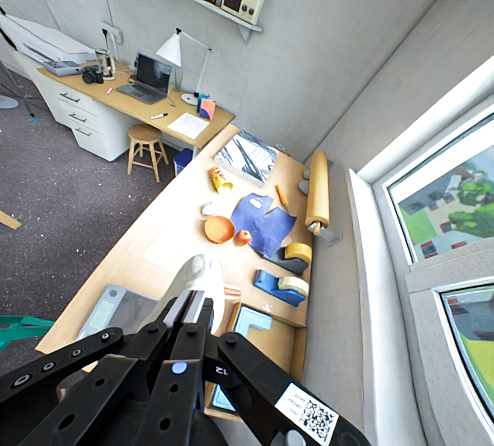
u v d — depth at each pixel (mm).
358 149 848
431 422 276
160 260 544
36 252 1014
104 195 1420
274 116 1456
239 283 609
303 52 1045
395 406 286
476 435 228
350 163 868
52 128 1521
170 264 551
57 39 1101
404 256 496
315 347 534
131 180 1600
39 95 1661
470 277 308
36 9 1204
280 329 575
